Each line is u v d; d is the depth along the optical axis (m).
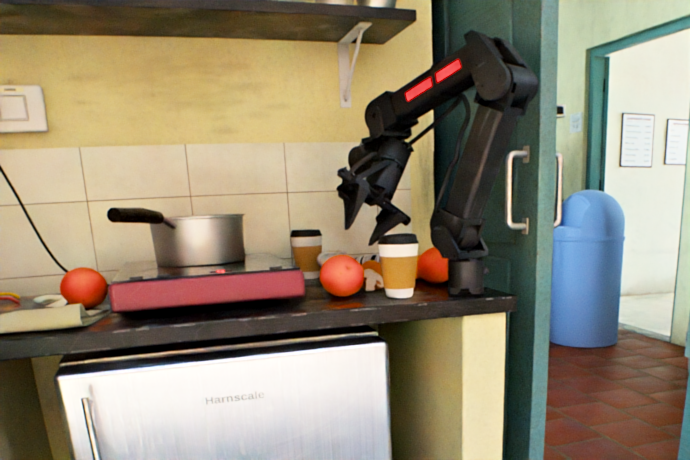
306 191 1.347
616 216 3.850
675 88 5.588
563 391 3.196
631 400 3.028
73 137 1.178
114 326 0.871
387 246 0.996
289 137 1.311
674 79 5.557
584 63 4.555
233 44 1.221
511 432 1.353
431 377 1.212
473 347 1.061
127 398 0.905
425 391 1.253
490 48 0.888
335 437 1.034
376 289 1.135
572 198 3.980
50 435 1.329
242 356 0.947
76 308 0.858
